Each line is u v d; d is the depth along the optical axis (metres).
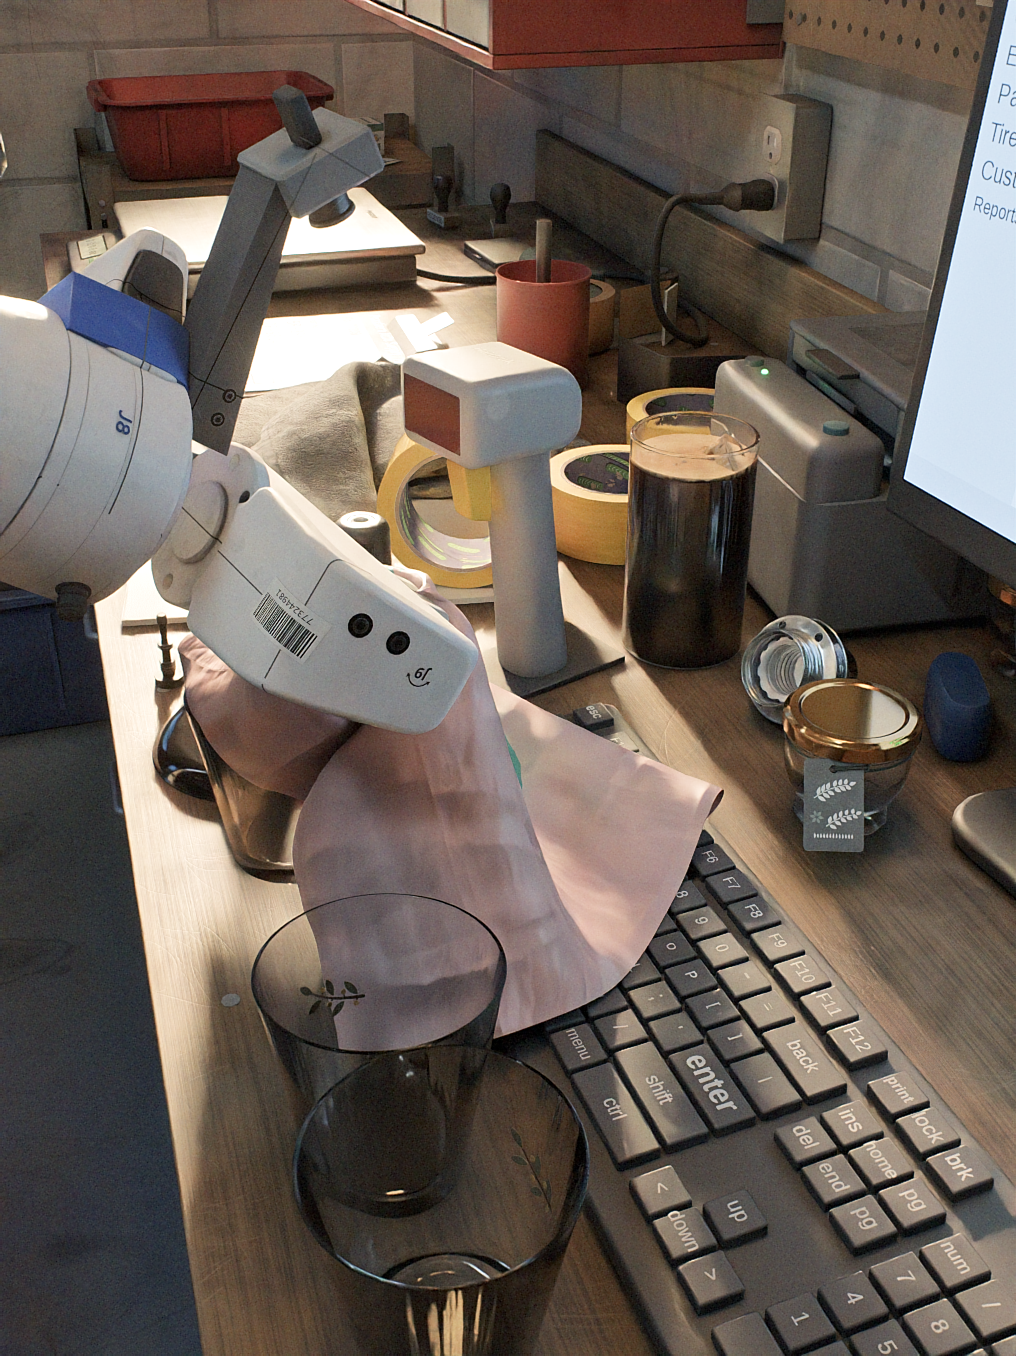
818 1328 0.461
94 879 2.147
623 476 1.048
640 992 0.593
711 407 1.149
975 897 0.678
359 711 0.483
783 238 1.287
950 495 0.759
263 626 0.471
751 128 1.395
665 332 1.393
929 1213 0.495
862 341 0.918
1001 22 0.689
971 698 0.766
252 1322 0.484
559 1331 0.481
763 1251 0.492
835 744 0.682
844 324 0.949
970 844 0.697
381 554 0.854
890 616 0.887
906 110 1.146
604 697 0.834
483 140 2.219
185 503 0.537
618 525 0.969
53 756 2.432
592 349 1.369
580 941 0.599
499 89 2.111
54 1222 1.617
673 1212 0.501
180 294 0.509
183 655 0.662
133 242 0.502
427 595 0.602
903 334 0.930
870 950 0.646
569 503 0.976
